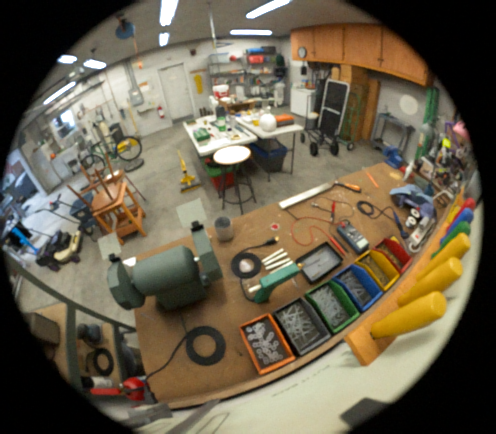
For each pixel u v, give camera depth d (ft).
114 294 1.332
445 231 0.714
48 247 5.500
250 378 1.281
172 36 8.511
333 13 4.550
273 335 1.564
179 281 1.569
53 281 5.111
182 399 1.025
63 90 7.943
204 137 6.172
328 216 2.616
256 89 16.405
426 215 1.994
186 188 8.176
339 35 6.602
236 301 1.901
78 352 1.814
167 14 4.224
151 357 1.447
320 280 1.948
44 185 11.383
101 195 5.468
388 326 0.400
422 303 0.286
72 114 10.708
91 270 5.572
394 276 1.622
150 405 0.706
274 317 1.728
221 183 7.168
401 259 1.818
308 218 2.633
